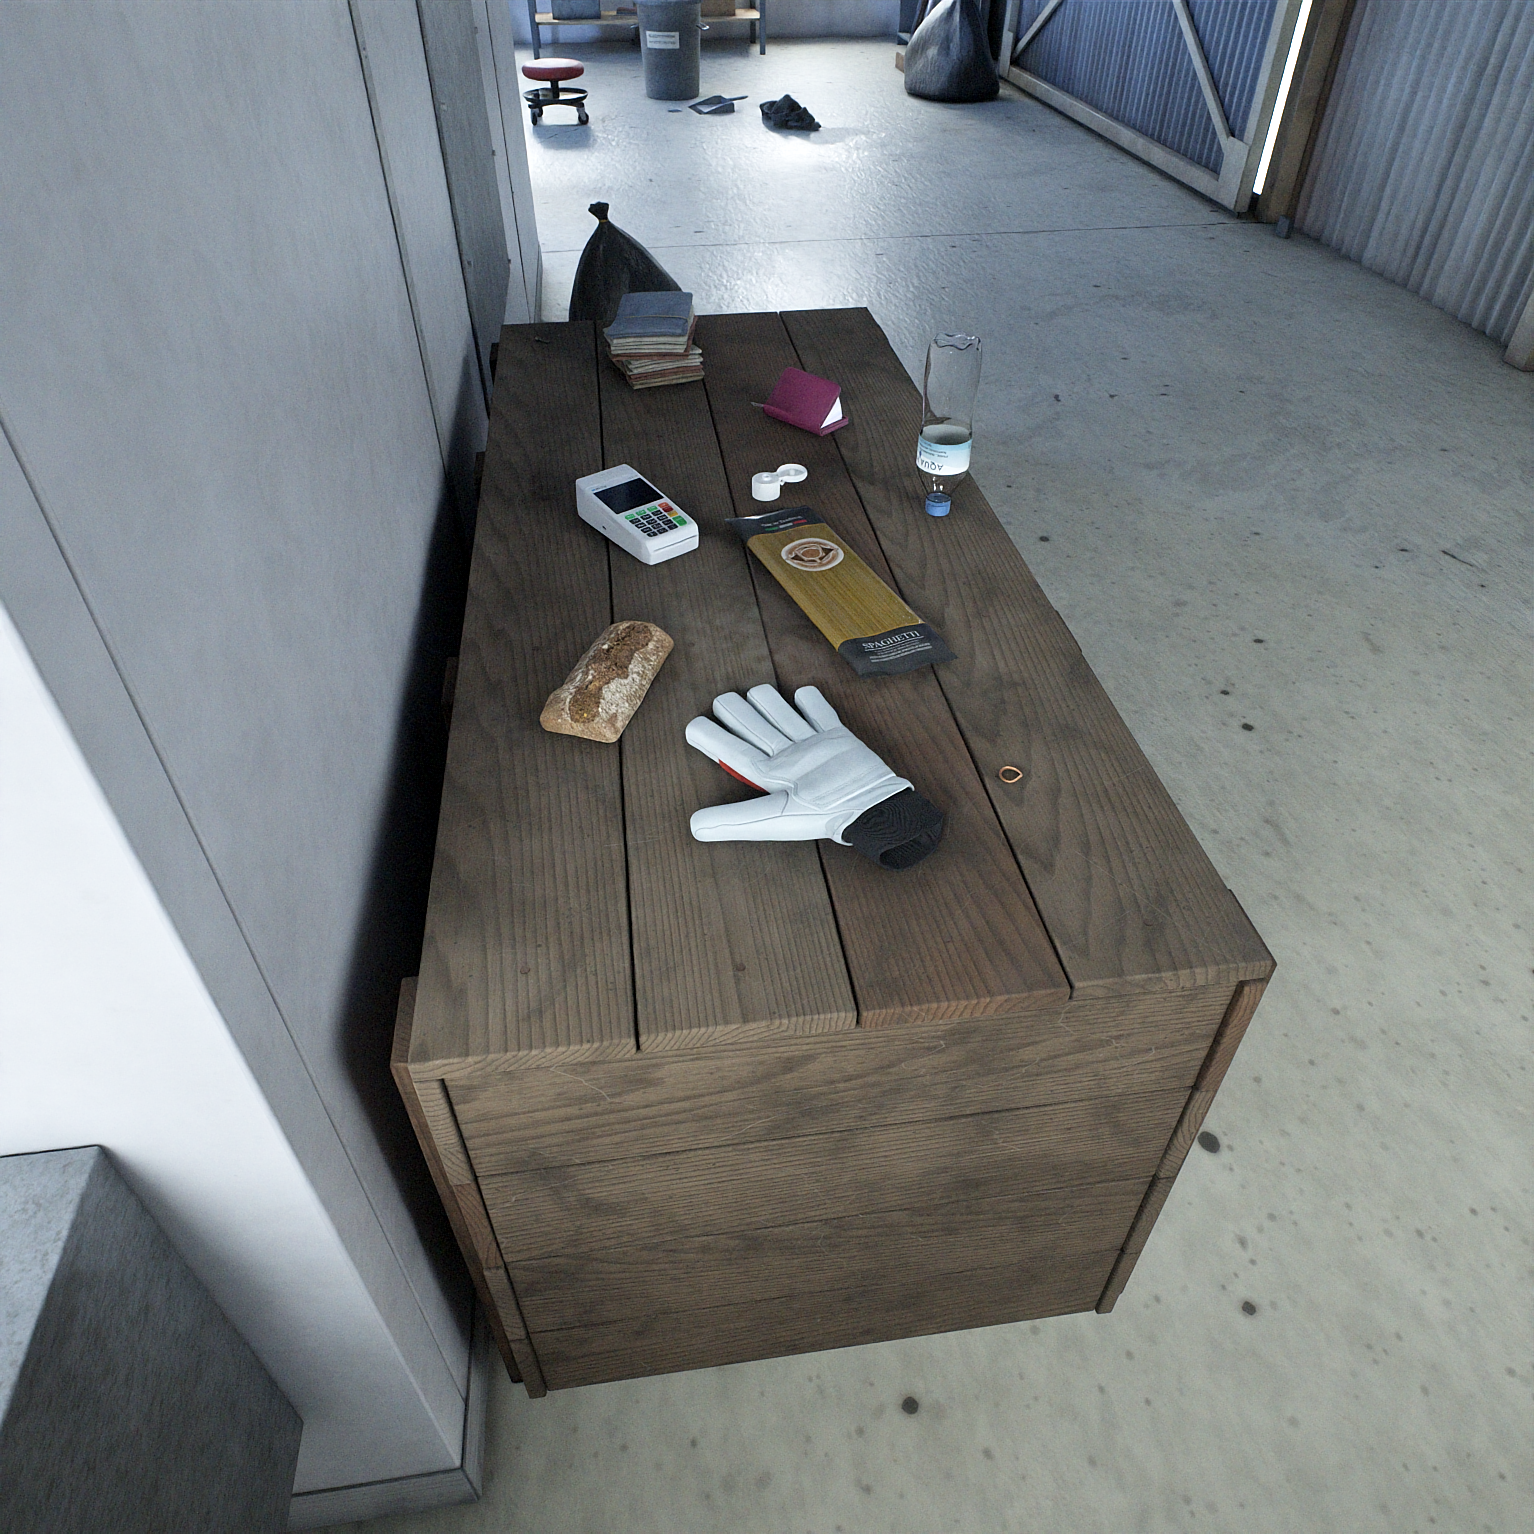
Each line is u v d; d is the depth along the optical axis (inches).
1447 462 114.63
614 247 125.95
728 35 336.28
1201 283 158.96
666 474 55.07
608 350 67.16
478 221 82.78
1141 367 134.59
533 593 46.60
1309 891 68.76
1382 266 161.59
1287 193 179.85
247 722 26.39
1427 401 126.65
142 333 22.48
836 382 64.07
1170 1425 45.89
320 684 32.62
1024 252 170.43
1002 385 130.34
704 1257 38.65
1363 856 71.07
